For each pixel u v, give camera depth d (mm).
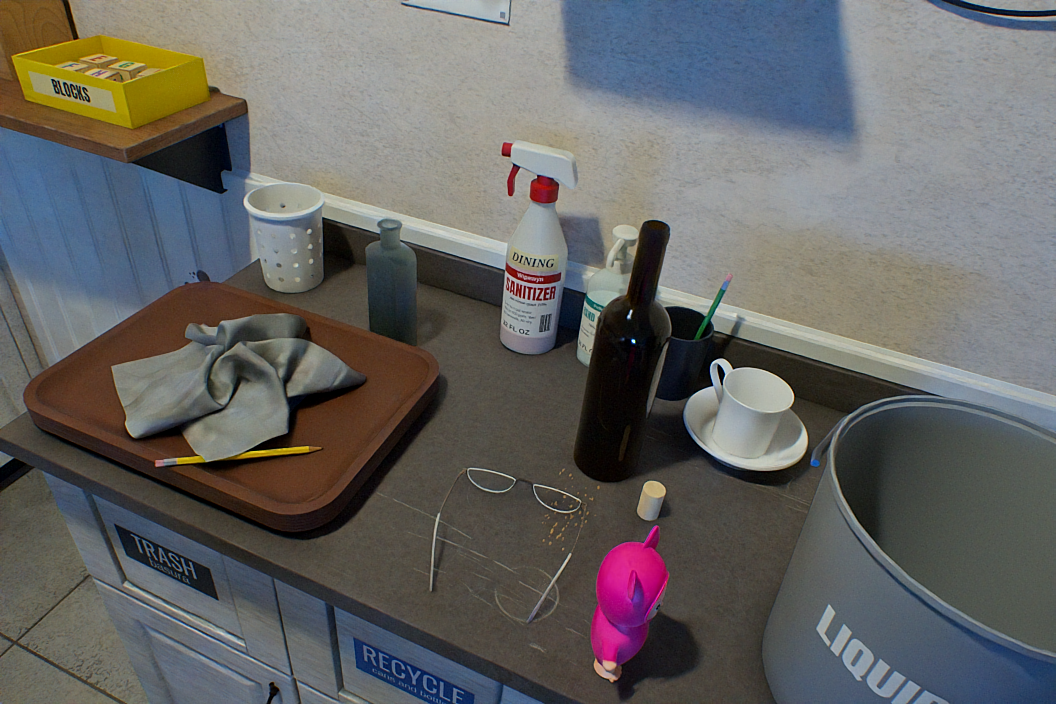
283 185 1078
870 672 514
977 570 654
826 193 840
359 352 941
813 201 851
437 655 751
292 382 850
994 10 681
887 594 476
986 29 699
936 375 891
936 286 847
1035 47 691
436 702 810
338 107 1048
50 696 1477
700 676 651
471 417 900
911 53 734
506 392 943
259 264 1147
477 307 1095
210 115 1049
